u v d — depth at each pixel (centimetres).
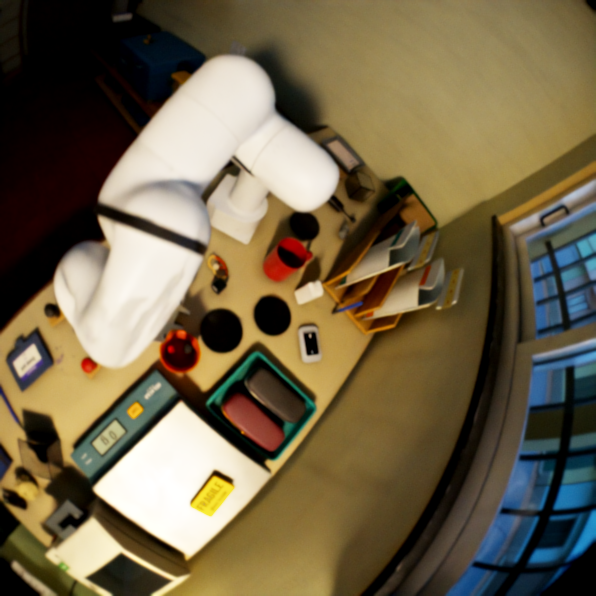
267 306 60.6
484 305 44.8
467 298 52.0
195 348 45.5
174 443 36.0
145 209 13.8
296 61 90.8
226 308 56.7
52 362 33.7
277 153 23.6
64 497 22.8
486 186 76.4
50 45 98.0
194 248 16.2
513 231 58.9
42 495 19.5
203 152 16.3
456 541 14.2
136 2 89.8
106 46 91.4
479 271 55.1
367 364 66.0
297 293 64.7
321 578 17.4
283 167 24.1
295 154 23.6
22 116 95.6
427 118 76.4
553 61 25.7
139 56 84.1
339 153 96.6
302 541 26.5
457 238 80.3
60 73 120.3
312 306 67.2
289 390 52.1
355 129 99.9
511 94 47.4
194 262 17.3
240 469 39.2
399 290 63.2
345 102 93.4
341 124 102.3
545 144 48.4
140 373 43.3
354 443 43.1
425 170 91.5
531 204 52.5
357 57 75.1
